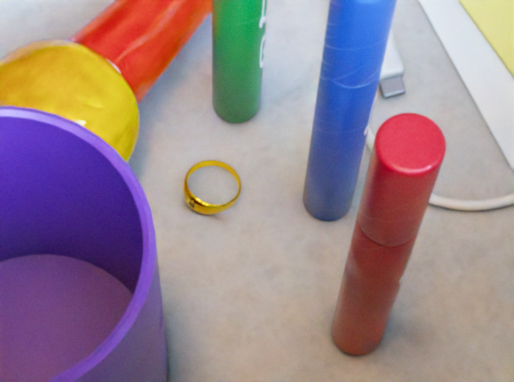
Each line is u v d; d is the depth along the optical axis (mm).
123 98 433
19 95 420
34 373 435
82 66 427
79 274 448
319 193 442
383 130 323
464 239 459
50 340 439
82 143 364
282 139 473
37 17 491
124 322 340
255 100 465
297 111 477
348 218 462
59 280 448
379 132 323
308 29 490
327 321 447
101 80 428
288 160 470
